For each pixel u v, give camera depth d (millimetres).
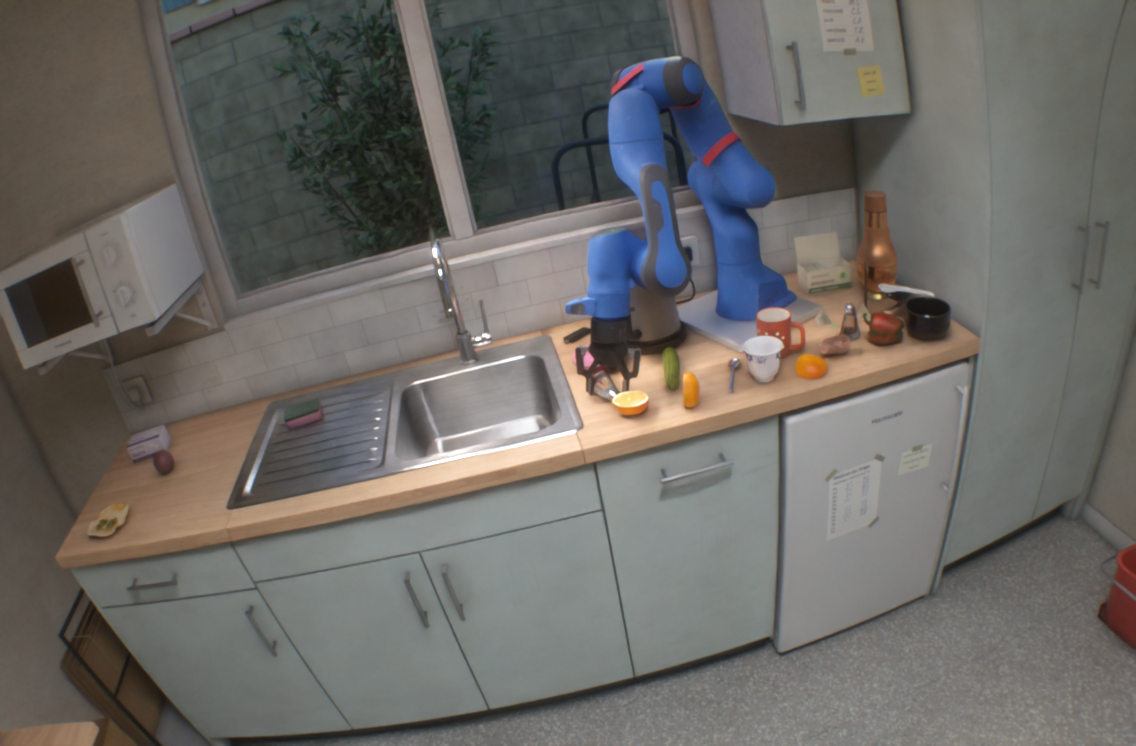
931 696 1471
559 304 1831
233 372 1783
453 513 1372
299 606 1439
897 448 1455
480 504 1371
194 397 1797
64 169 1443
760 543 1537
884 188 1644
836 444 1417
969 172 1245
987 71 1081
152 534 1312
